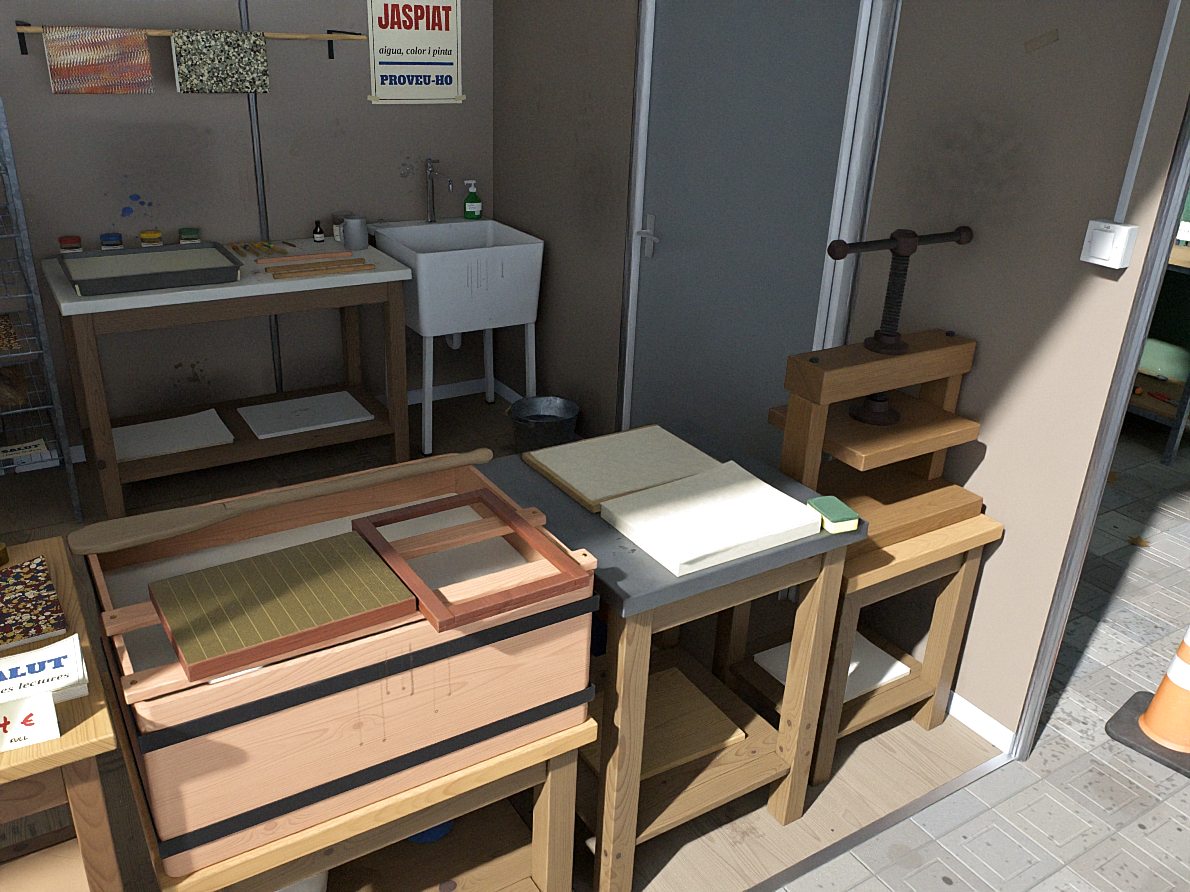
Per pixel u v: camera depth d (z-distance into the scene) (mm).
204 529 1823
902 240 2134
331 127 3944
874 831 2284
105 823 1281
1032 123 2168
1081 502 2237
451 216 4361
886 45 2509
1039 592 2375
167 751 1331
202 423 3808
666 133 3276
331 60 3850
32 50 3325
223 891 1487
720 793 2129
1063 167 2126
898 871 2181
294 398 4126
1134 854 2255
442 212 4332
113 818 2228
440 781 1617
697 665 2545
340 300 3576
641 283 3561
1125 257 2025
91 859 1289
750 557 1834
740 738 2278
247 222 3905
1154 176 1968
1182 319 4663
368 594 1473
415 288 3802
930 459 2464
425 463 1953
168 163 3675
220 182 3797
